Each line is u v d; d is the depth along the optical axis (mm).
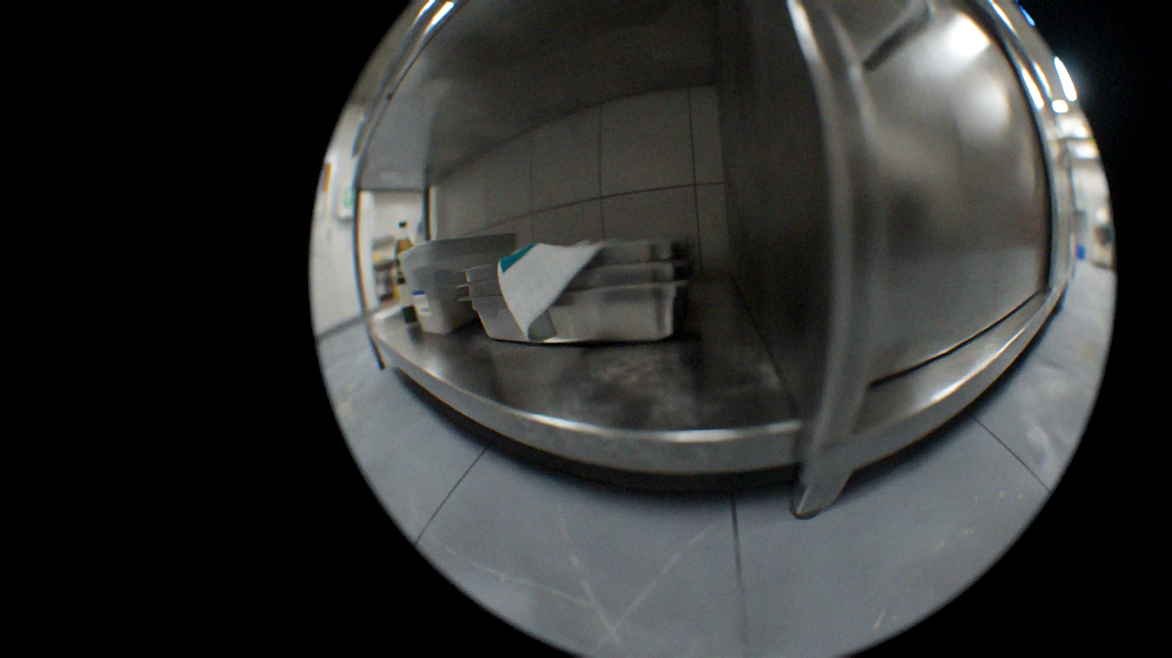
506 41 149
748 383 153
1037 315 88
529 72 262
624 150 538
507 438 229
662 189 561
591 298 200
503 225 562
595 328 211
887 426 88
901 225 104
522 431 110
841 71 57
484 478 131
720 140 539
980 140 89
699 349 208
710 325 262
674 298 221
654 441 107
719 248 589
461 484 93
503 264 168
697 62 384
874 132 94
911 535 66
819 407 87
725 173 475
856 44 82
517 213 557
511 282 163
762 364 175
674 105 518
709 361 187
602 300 201
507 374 149
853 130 62
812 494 125
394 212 1773
